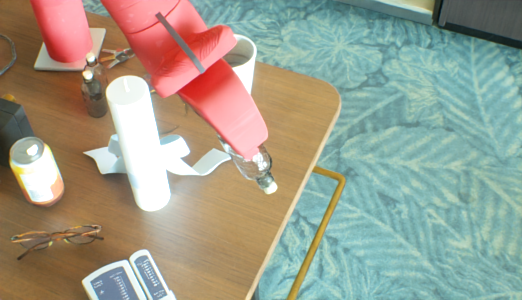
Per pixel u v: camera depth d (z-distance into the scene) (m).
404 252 2.171
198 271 1.127
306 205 2.288
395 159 2.398
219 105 0.664
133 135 1.052
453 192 2.308
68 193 1.229
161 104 1.356
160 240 1.165
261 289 2.103
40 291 1.111
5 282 1.122
